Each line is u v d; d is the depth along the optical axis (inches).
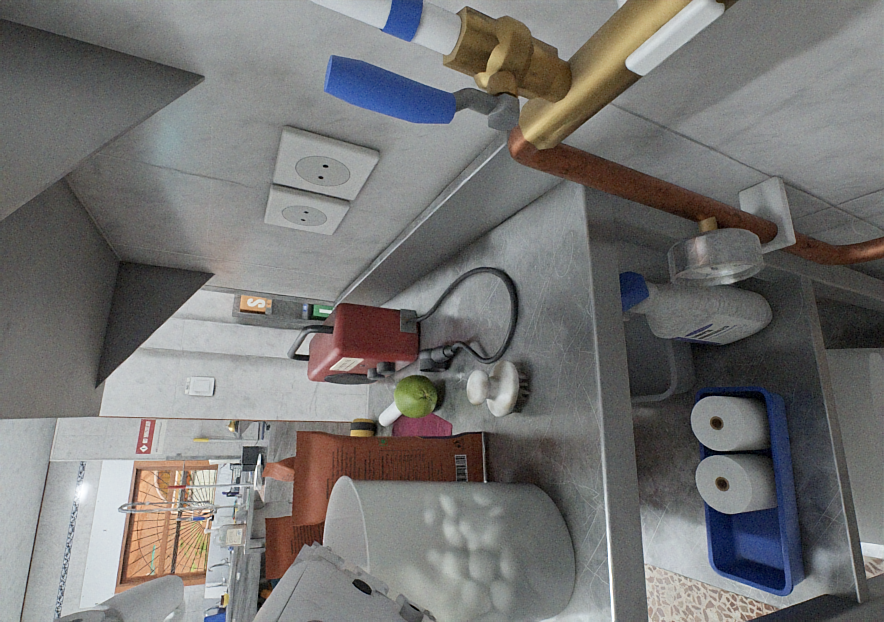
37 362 16.39
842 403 24.72
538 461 14.65
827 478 18.60
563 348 14.19
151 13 9.69
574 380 13.57
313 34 10.24
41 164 9.53
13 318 14.17
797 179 15.76
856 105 11.93
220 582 229.34
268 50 10.71
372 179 16.59
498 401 15.45
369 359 23.76
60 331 18.28
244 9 9.60
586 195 14.16
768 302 21.63
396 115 7.04
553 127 9.52
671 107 12.35
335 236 21.95
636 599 11.60
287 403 68.68
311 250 23.87
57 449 135.93
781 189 15.44
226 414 64.64
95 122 10.18
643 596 11.72
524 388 15.81
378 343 23.74
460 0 9.32
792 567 18.29
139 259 25.74
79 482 215.23
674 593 43.97
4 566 174.72
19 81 9.66
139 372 61.00
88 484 216.63
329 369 26.02
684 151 14.37
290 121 13.36
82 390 22.03
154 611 4.59
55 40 10.16
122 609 4.23
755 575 19.76
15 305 14.20
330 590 3.72
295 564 4.53
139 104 10.69
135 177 16.67
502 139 13.29
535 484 14.65
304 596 3.48
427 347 24.05
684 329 20.40
